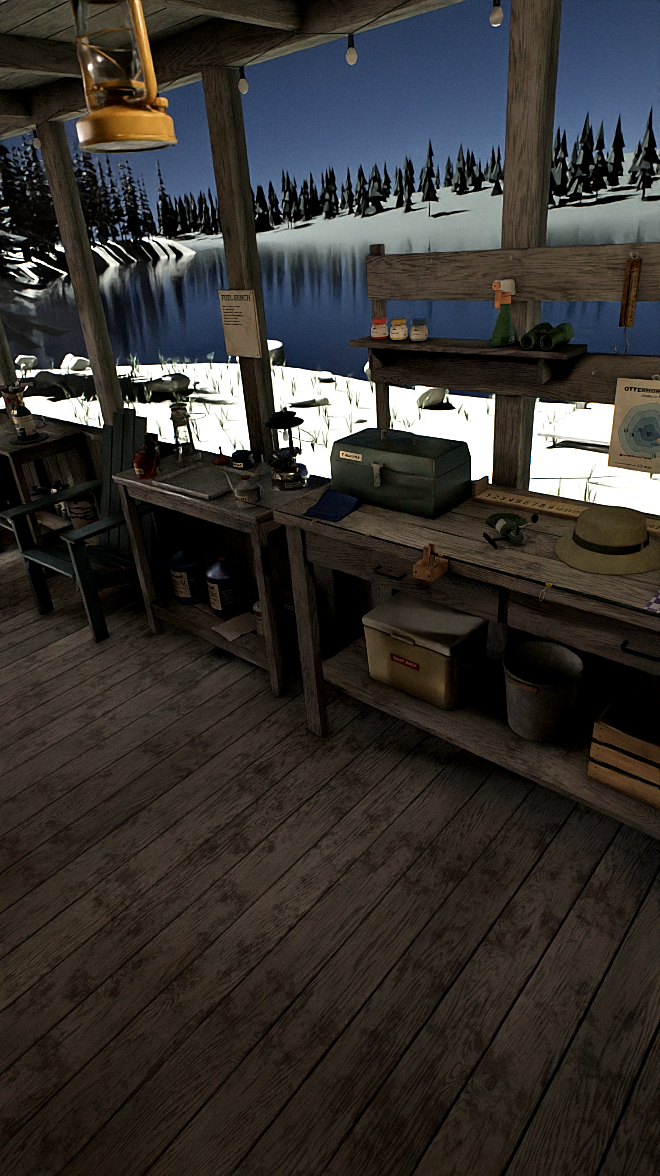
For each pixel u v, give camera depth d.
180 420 2.958
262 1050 1.583
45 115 2.979
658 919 1.796
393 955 1.763
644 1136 1.385
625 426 1.799
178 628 3.316
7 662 3.158
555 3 1.639
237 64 2.274
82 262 3.279
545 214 1.861
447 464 1.967
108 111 0.845
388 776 2.330
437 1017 1.619
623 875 1.921
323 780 2.335
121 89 0.865
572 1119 1.419
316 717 2.504
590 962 1.708
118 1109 1.501
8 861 2.128
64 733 2.666
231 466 2.916
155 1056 1.589
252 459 2.864
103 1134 1.458
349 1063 1.545
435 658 2.166
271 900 1.934
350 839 2.104
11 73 2.675
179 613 3.083
